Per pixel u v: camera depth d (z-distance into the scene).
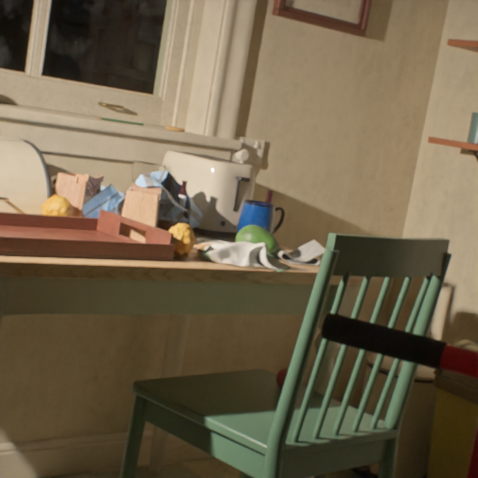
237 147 2.971
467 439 2.954
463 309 3.336
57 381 2.798
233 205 2.623
